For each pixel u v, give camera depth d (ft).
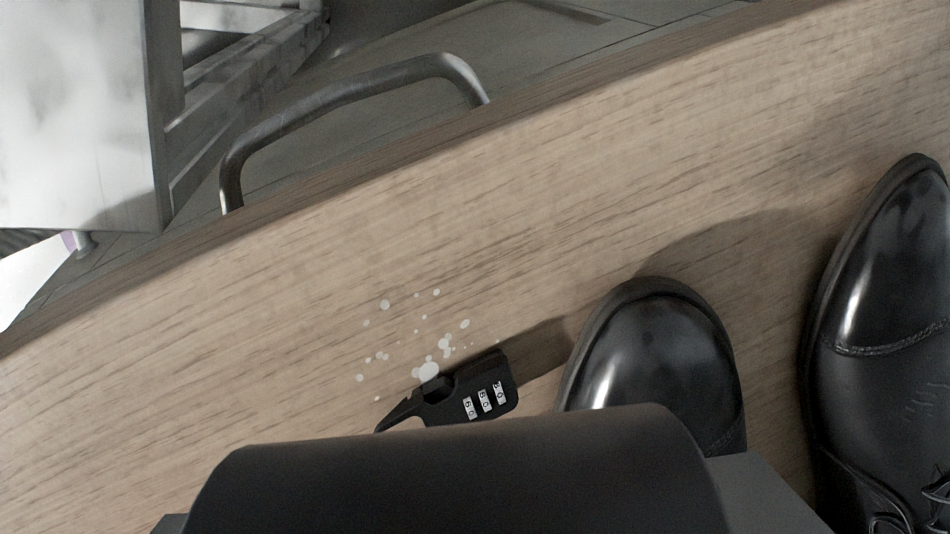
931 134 0.761
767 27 0.630
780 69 0.654
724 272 0.766
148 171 0.745
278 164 1.247
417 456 0.198
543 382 0.767
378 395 0.707
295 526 0.170
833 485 0.956
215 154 1.042
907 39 0.680
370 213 0.603
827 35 0.649
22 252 3.062
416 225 0.623
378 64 2.027
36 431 0.601
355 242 0.613
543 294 0.705
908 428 0.780
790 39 0.640
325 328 0.648
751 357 0.853
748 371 0.864
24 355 0.559
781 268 0.791
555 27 1.580
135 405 0.624
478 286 0.676
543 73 1.162
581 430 0.207
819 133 0.708
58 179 0.710
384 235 0.618
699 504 0.176
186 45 2.897
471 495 0.180
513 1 2.503
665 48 0.663
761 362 0.864
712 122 0.662
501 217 0.645
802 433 0.974
